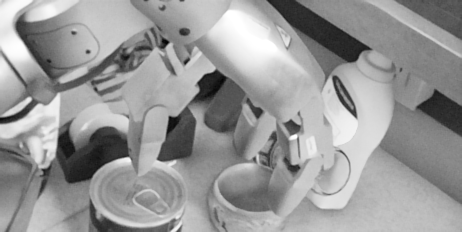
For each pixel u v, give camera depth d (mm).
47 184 915
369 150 906
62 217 881
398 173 1017
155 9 420
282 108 475
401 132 1020
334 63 1060
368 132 878
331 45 1052
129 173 791
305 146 505
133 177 788
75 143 912
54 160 946
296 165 536
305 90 473
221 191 919
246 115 573
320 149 511
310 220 934
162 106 482
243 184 930
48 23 404
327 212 948
